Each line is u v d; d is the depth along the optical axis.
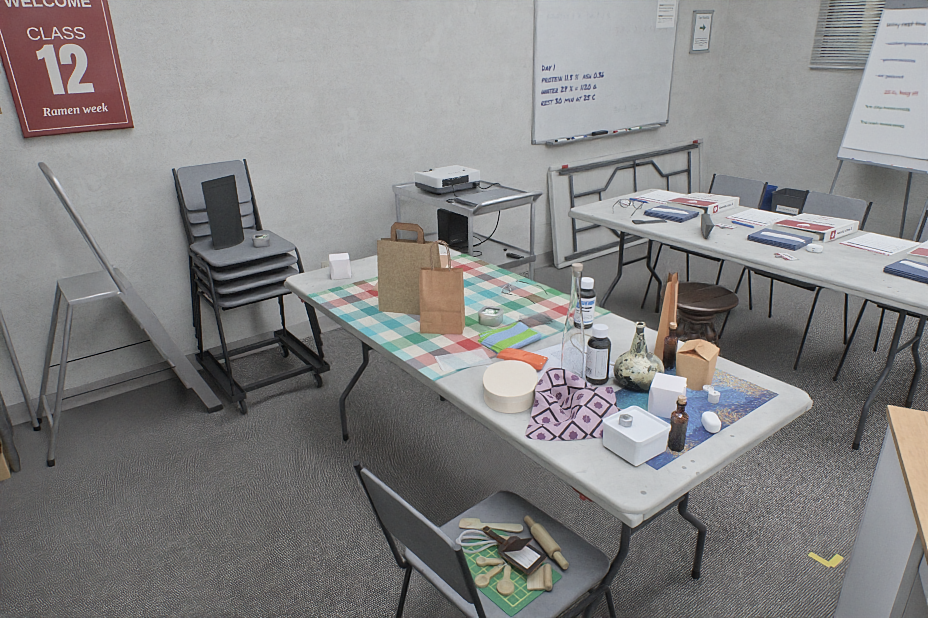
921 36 4.063
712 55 5.414
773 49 5.146
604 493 1.411
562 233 4.824
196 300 3.205
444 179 3.497
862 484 2.544
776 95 5.219
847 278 2.545
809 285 3.287
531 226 3.491
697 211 3.448
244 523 2.414
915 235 4.160
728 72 5.487
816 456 2.713
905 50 4.147
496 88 4.171
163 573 2.199
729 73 5.483
